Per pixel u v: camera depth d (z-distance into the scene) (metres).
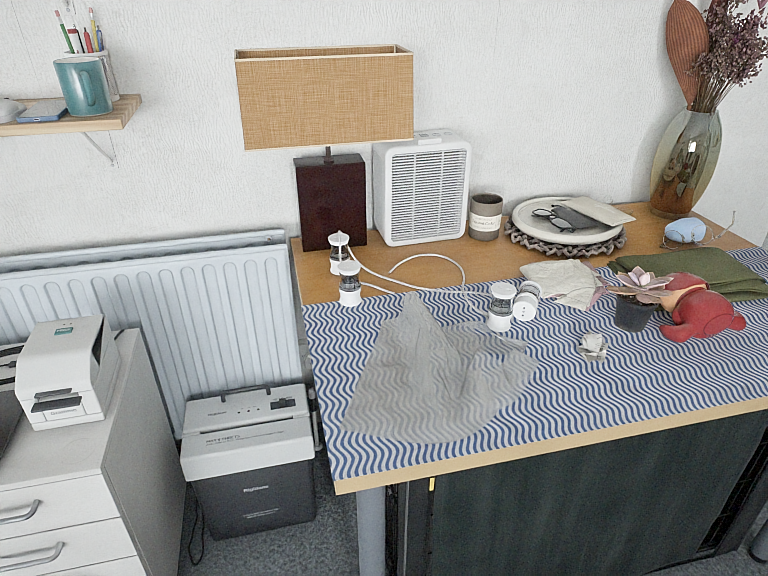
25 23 1.066
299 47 1.188
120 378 1.088
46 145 1.190
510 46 1.314
